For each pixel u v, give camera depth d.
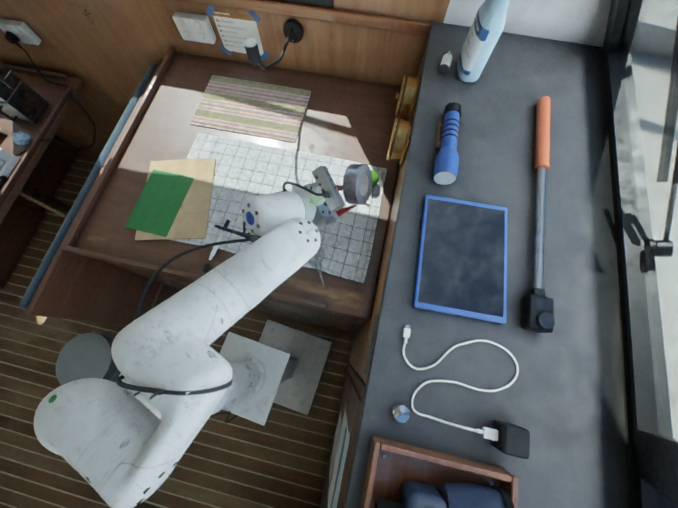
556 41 0.772
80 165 2.022
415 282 0.573
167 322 0.343
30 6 1.026
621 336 0.542
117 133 1.026
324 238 0.841
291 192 0.566
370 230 0.847
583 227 0.609
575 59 0.752
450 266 0.574
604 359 0.530
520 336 0.545
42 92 1.276
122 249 0.843
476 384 0.521
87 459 0.307
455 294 0.557
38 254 1.825
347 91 1.009
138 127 0.974
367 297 0.792
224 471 1.461
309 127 0.965
